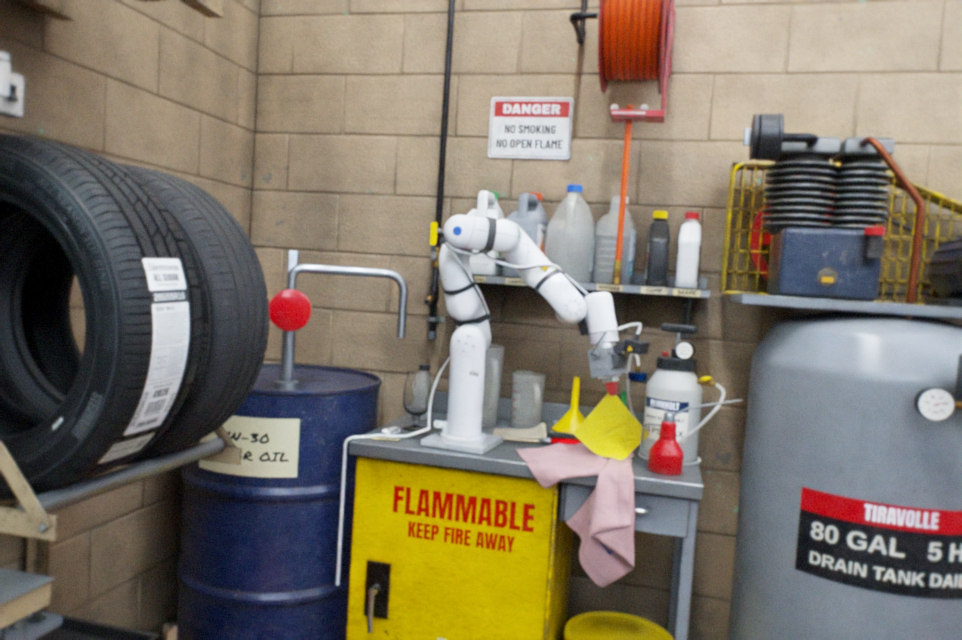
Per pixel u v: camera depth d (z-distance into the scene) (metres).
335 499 2.105
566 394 2.418
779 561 1.802
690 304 2.133
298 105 2.603
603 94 2.348
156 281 1.217
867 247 1.780
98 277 1.166
